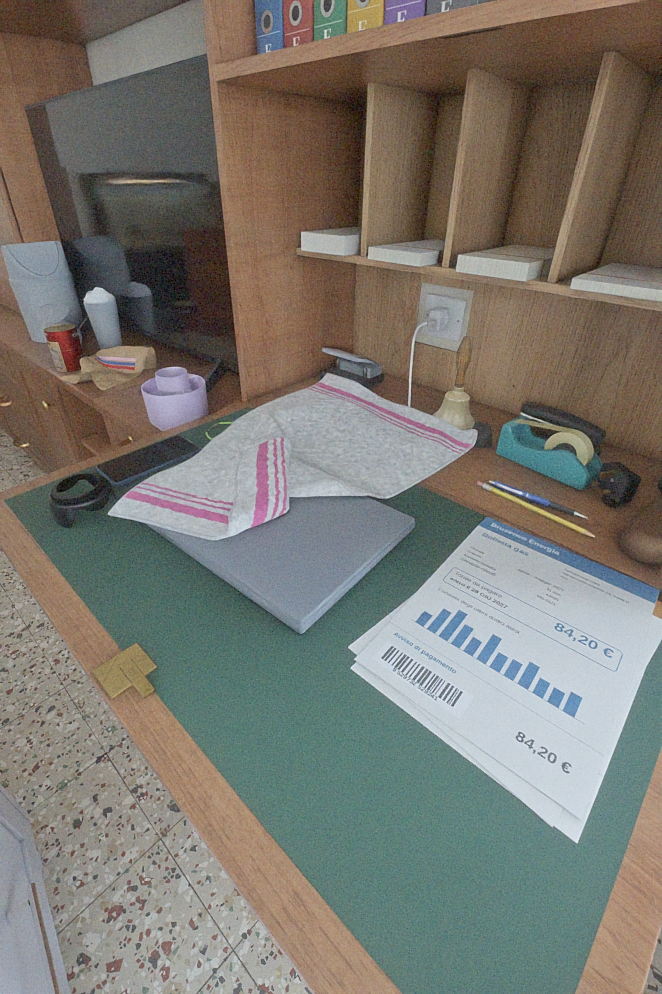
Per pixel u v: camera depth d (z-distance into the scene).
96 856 0.914
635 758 0.362
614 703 0.398
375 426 0.828
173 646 0.449
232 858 0.308
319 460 0.736
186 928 0.825
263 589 0.481
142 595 0.503
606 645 0.448
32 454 1.999
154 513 0.581
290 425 0.838
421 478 0.694
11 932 0.605
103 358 1.281
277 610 0.468
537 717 0.388
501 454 0.755
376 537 0.551
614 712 0.391
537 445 0.745
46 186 1.362
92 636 0.458
